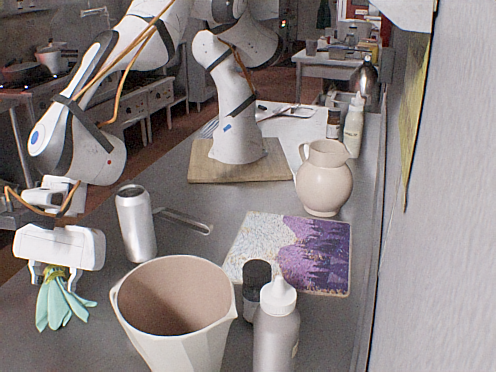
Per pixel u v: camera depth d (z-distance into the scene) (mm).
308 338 592
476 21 169
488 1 147
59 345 562
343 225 875
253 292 573
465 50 193
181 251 798
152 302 481
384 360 321
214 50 1004
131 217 698
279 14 7409
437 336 166
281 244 813
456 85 213
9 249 2190
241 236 840
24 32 2649
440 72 275
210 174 1081
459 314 140
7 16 2451
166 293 492
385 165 983
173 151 1274
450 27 242
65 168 559
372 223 799
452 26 235
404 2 314
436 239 216
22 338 566
